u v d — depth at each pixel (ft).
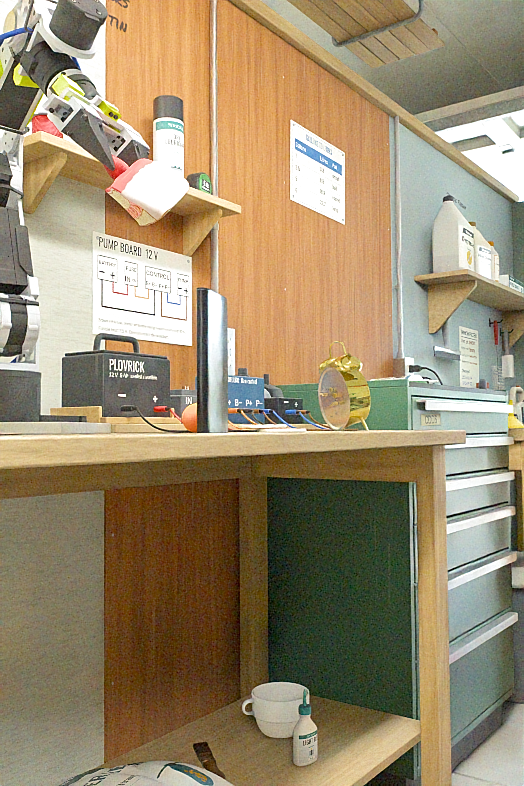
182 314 5.777
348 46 9.090
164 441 2.854
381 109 8.614
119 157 3.309
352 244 7.961
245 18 6.572
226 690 6.055
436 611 5.097
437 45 9.083
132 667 5.249
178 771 3.961
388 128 8.737
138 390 4.388
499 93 10.839
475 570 6.362
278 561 6.266
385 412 5.740
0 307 3.502
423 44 9.057
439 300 9.369
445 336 9.608
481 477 6.547
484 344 11.014
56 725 4.719
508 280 10.256
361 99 8.232
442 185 9.961
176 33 5.843
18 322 3.542
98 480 4.757
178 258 5.762
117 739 5.116
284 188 6.968
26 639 4.564
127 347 5.314
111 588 5.119
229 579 6.133
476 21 11.641
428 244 9.533
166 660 5.520
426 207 9.523
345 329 7.781
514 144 12.280
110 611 5.105
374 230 8.371
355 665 5.816
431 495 5.138
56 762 4.709
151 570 5.428
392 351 8.624
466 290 9.170
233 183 6.355
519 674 7.821
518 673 7.824
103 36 5.233
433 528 5.122
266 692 5.323
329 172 7.609
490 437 6.805
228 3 6.385
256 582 6.032
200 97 6.048
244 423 5.188
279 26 6.846
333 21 8.529
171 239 5.717
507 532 7.287
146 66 5.564
